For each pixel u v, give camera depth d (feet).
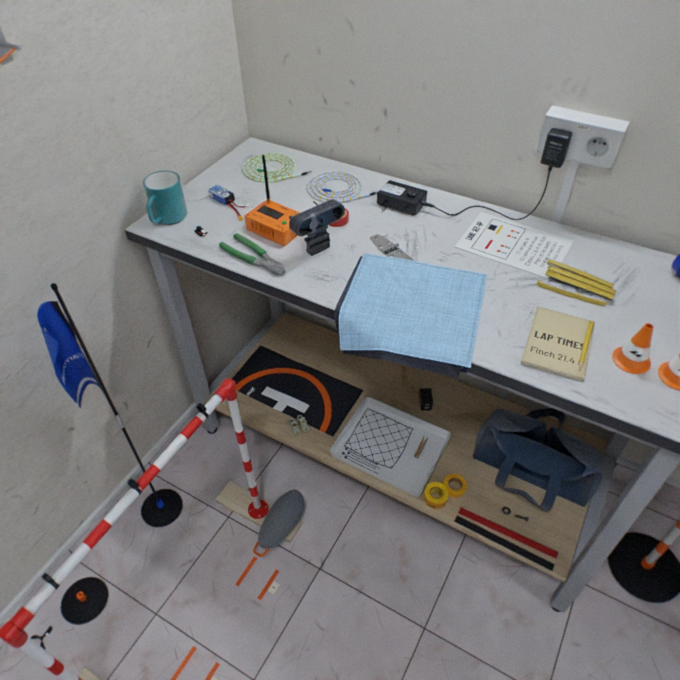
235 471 5.848
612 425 3.089
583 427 5.538
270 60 4.653
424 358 3.372
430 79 4.092
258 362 6.042
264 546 5.155
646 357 3.204
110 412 4.953
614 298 3.668
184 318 4.960
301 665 4.630
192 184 4.665
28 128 3.407
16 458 4.218
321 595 5.001
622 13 3.283
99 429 4.906
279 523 5.229
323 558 5.223
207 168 4.936
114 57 3.748
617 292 3.706
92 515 5.207
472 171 4.389
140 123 4.128
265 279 3.848
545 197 4.229
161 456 3.726
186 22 4.170
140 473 5.598
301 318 6.683
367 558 5.216
